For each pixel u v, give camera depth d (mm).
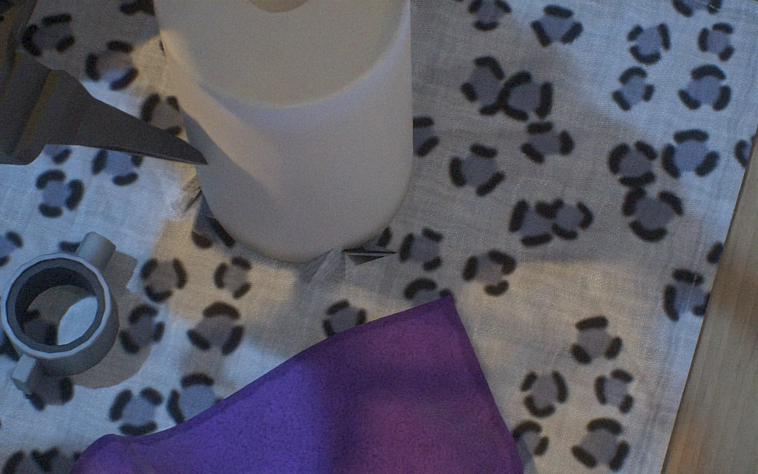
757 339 740
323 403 727
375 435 717
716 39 778
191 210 753
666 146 764
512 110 770
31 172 765
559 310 743
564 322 742
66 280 744
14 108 630
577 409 730
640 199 757
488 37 780
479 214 756
